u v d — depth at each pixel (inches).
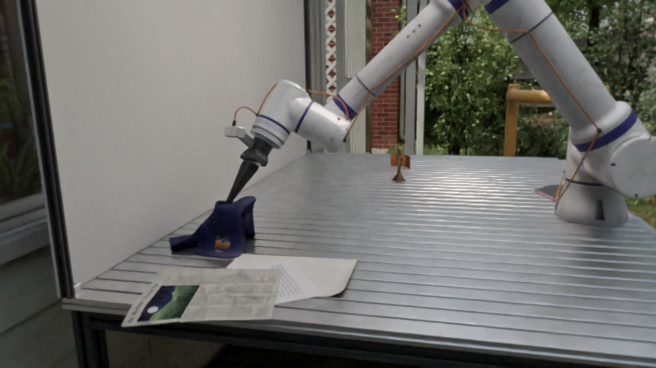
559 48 47.59
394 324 35.28
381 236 54.03
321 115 52.46
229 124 70.44
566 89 48.55
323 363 82.05
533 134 167.40
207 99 63.72
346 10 174.17
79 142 41.71
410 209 64.35
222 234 50.16
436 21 53.92
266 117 51.92
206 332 38.53
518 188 74.83
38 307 47.15
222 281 42.81
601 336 33.39
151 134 51.87
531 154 179.99
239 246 49.69
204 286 41.85
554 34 47.47
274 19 87.02
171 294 40.52
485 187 75.87
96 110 43.60
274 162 89.59
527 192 72.21
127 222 48.43
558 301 38.37
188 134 59.32
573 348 31.93
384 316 36.62
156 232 53.40
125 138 47.68
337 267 45.61
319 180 82.27
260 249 50.63
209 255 48.99
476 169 89.32
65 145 40.19
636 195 48.99
